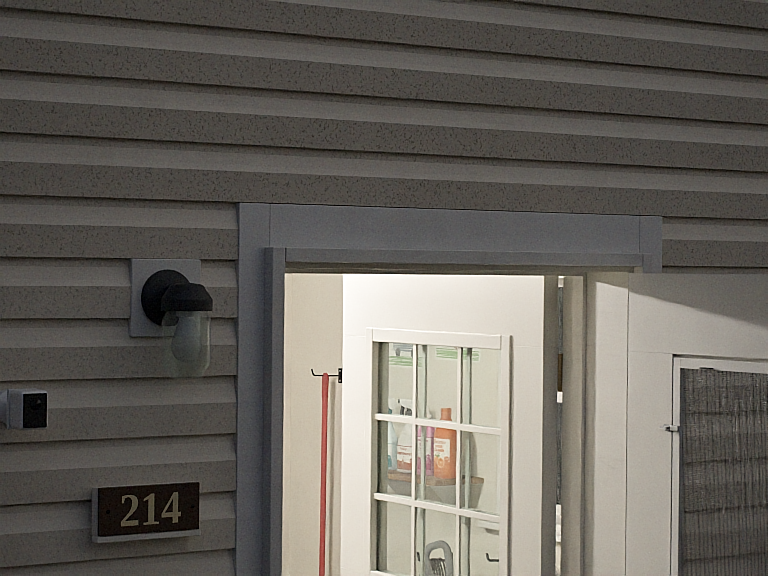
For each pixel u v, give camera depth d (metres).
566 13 4.319
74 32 3.641
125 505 3.660
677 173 4.512
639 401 4.332
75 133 3.639
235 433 3.846
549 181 4.286
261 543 3.874
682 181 4.515
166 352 3.753
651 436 4.299
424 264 4.095
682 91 4.504
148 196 3.727
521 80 4.235
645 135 4.444
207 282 3.805
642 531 4.322
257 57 3.859
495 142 4.197
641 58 4.431
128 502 3.664
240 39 3.848
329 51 3.963
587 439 4.531
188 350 3.654
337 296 7.787
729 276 4.101
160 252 3.743
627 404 4.420
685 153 4.511
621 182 4.407
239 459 3.843
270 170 3.881
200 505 3.808
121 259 3.710
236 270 3.845
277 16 3.884
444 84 4.119
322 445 7.713
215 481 3.817
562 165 4.319
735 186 4.609
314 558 7.922
